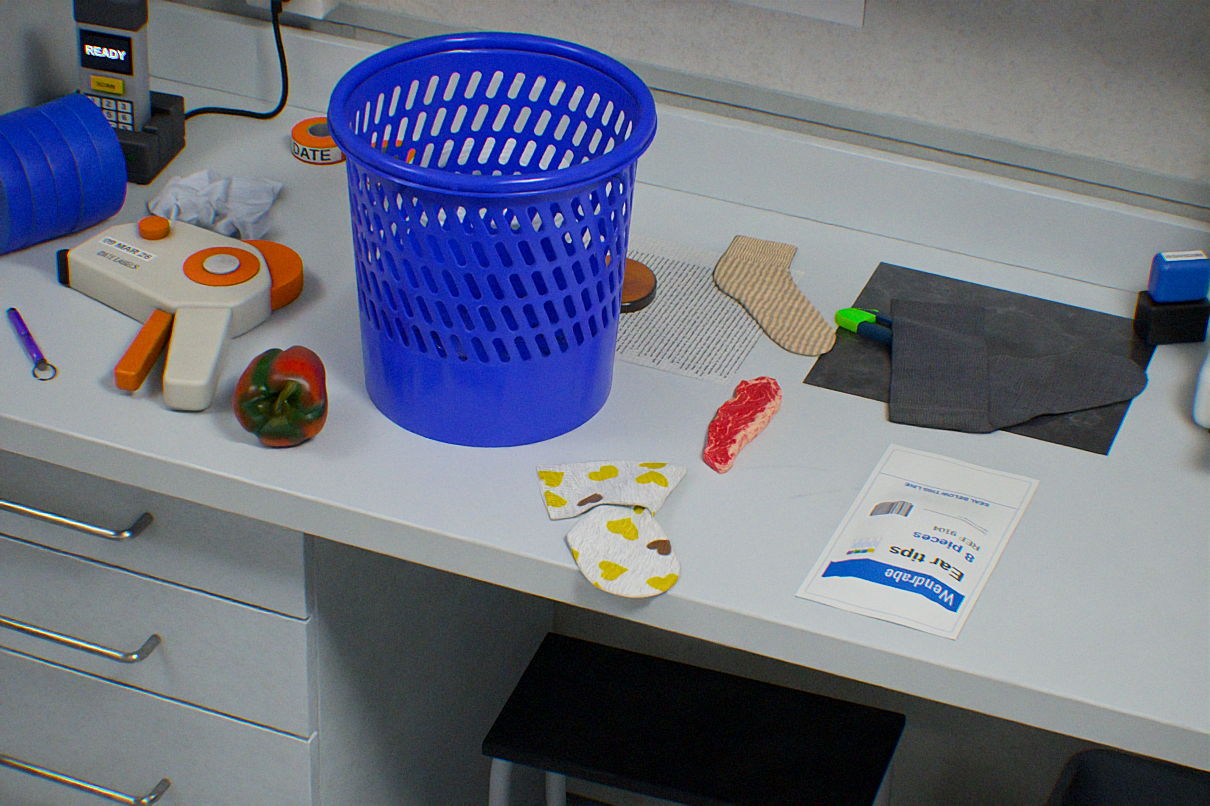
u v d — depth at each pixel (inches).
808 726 111.82
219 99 115.60
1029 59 103.61
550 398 95.11
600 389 97.02
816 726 111.84
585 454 95.51
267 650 99.79
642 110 93.35
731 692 113.42
